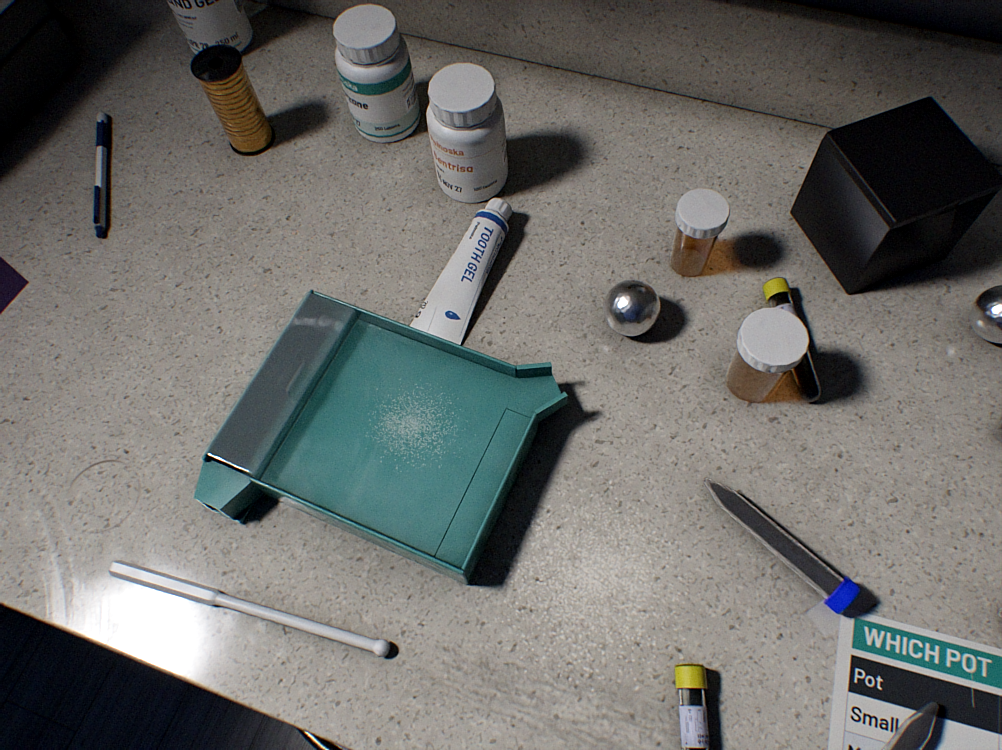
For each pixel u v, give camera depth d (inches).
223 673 19.31
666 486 20.91
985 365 22.05
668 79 26.74
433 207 25.53
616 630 19.32
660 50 25.82
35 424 22.65
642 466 21.20
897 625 19.03
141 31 30.04
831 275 23.64
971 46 22.22
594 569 20.01
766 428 21.52
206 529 20.99
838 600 18.60
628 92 27.41
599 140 26.48
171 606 20.11
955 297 23.09
